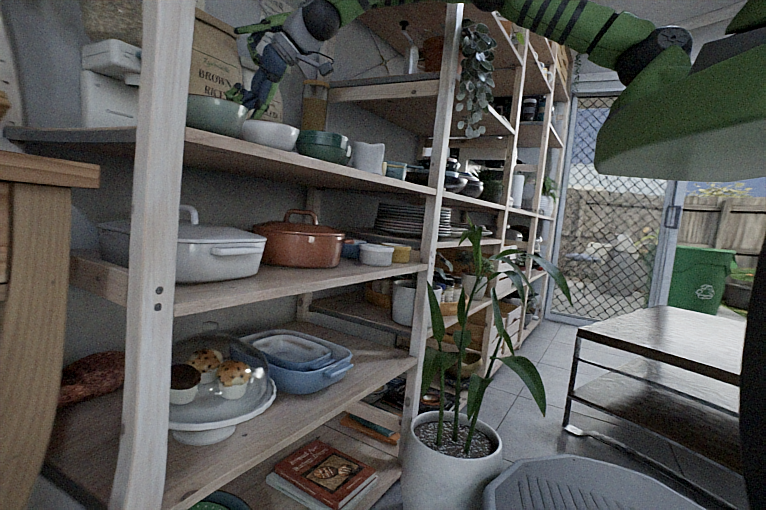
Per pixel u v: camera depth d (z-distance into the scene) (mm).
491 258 1120
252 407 691
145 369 484
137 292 474
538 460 986
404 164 1153
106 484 585
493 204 1718
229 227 720
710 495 1381
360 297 1666
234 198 1193
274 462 1197
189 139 499
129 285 483
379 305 1540
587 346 2928
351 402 917
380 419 1306
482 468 943
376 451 1309
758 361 750
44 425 461
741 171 747
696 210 6300
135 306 477
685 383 1919
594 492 891
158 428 508
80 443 668
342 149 860
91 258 582
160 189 474
